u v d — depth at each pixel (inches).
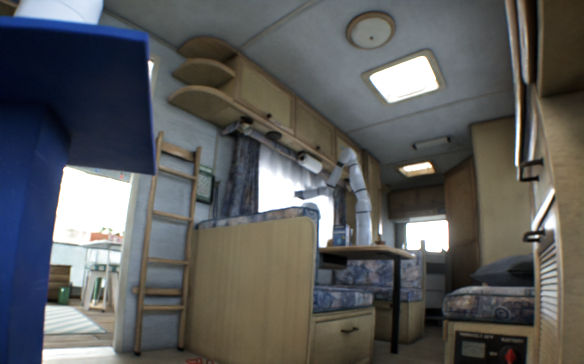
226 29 63.32
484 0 45.04
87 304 106.00
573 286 10.59
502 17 47.58
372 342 61.58
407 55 65.14
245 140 80.24
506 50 56.00
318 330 45.91
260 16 58.93
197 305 65.40
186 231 71.02
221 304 59.37
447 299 32.63
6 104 10.63
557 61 9.57
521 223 76.69
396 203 169.32
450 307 31.87
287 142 86.48
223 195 80.00
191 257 69.88
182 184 70.81
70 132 14.00
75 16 12.41
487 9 46.86
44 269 13.21
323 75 77.59
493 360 26.54
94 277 109.31
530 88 13.99
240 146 77.84
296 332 45.23
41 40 7.56
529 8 8.30
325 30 61.33
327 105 92.22
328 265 79.95
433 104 83.63
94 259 145.71
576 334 10.17
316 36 63.51
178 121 70.60
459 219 123.17
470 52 59.74
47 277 13.65
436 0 48.15
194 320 65.47
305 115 91.15
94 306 119.78
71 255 137.49
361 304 58.77
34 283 12.14
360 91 82.85
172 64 69.67
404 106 87.24
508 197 80.18
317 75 77.87
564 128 11.35
